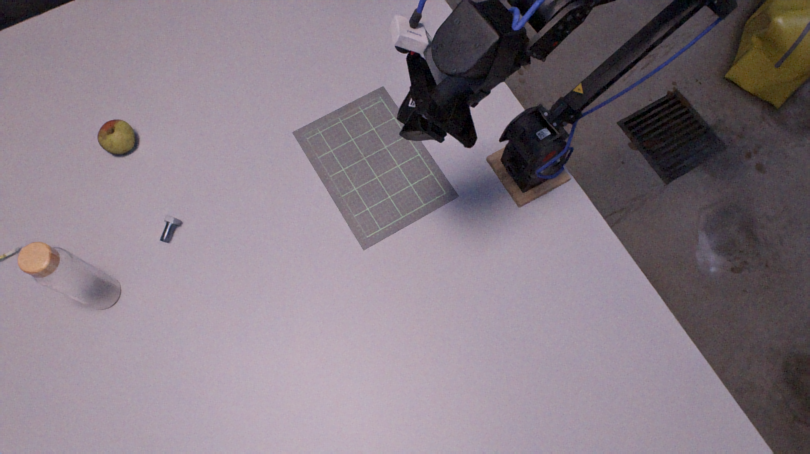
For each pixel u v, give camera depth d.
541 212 1.169
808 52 2.027
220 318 1.093
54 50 1.298
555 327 1.090
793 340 1.965
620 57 0.963
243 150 1.214
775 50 2.113
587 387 1.053
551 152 1.016
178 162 1.204
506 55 0.608
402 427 1.029
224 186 1.186
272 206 1.171
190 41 1.307
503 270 1.128
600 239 1.150
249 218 1.162
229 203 1.173
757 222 2.111
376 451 1.015
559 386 1.054
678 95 2.293
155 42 1.306
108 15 1.331
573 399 1.046
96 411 1.035
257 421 1.031
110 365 1.063
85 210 1.167
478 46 0.593
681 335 1.086
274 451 1.014
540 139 1.003
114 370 1.060
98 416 1.032
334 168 1.198
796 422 1.875
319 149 1.213
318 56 1.295
